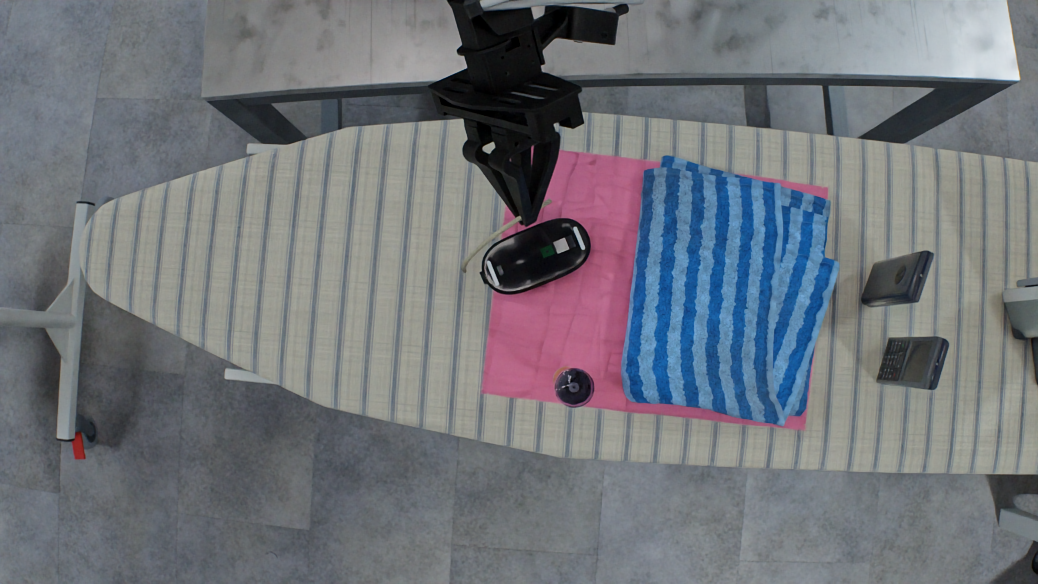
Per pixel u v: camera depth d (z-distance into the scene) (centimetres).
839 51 93.5
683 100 174.7
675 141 84.9
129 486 168.8
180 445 169.5
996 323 83.4
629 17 93.8
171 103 174.9
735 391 79.3
